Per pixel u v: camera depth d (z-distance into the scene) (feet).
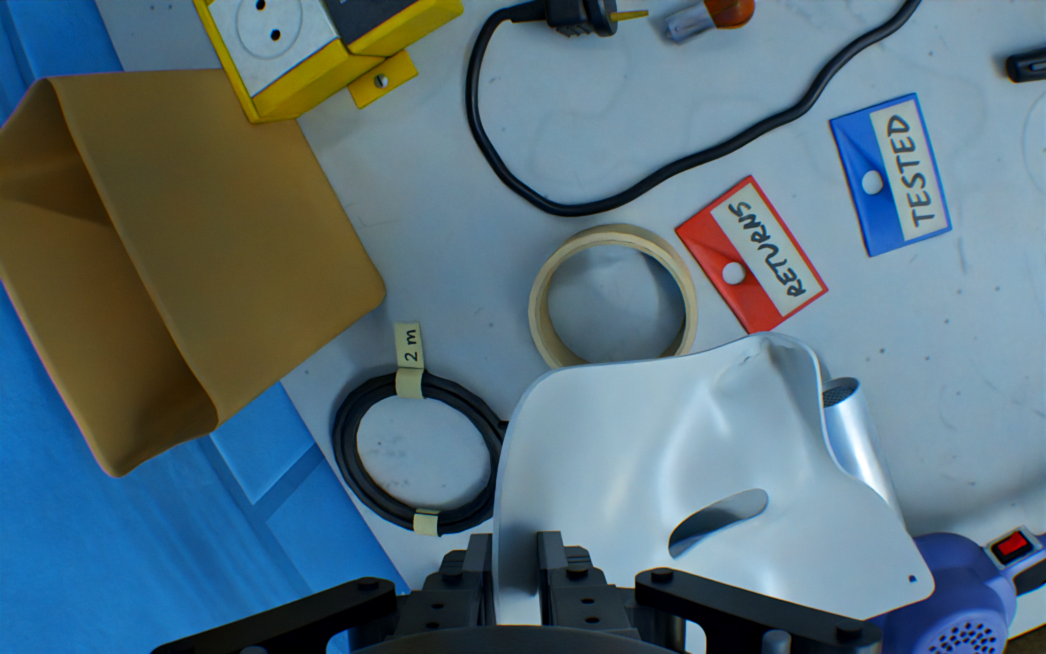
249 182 1.047
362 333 1.367
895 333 1.122
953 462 1.164
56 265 0.949
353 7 1.000
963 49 0.941
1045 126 0.938
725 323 1.193
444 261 1.278
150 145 0.863
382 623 0.447
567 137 1.155
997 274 1.040
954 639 0.957
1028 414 1.097
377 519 1.513
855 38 0.986
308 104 1.189
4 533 0.769
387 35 1.021
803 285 1.128
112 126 0.805
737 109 1.074
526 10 1.039
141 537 0.989
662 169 1.118
